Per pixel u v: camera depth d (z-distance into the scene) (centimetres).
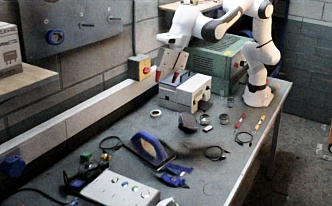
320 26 298.2
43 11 99.9
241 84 201.1
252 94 174.2
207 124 152.4
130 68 147.3
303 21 302.5
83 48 120.5
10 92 75.7
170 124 148.8
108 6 126.6
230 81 179.1
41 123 109.1
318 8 294.3
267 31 161.8
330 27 295.2
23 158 100.0
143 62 147.8
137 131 140.5
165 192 108.7
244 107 172.7
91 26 113.8
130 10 142.4
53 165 114.8
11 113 98.0
